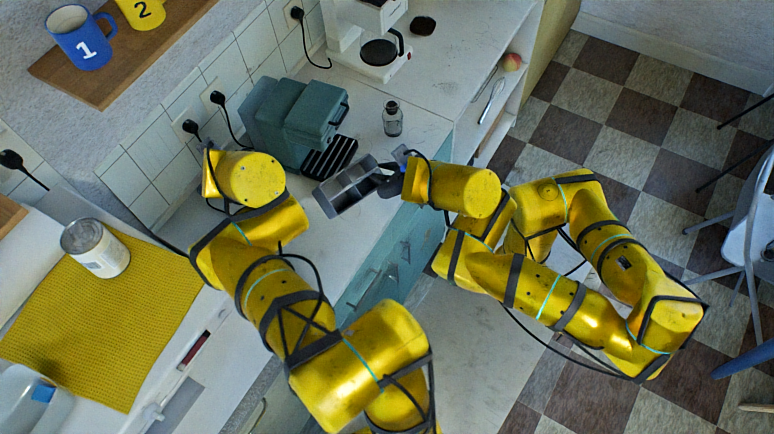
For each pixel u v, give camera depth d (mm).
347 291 1548
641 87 2939
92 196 1356
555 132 2821
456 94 1807
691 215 2555
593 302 1014
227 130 1704
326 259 1537
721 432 2100
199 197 1656
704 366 2222
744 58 2786
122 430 918
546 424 2143
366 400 706
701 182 2639
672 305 941
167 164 1533
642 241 2502
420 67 1872
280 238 997
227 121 1653
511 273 1053
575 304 1009
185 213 1631
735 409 2138
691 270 2424
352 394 690
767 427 2102
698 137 2766
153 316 1010
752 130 2772
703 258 2449
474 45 1910
